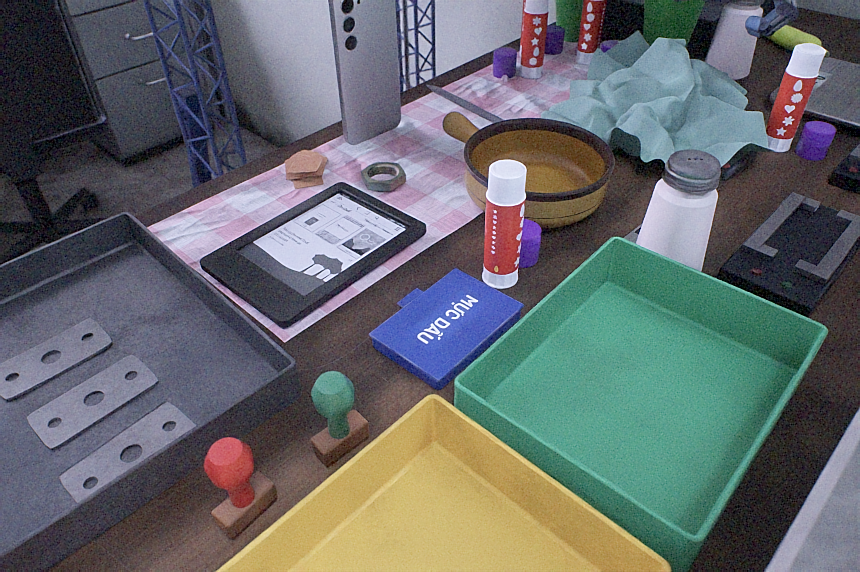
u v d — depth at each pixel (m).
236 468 0.347
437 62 1.662
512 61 0.837
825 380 0.459
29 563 0.355
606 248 0.504
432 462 0.412
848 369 0.466
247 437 0.434
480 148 0.647
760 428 0.425
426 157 0.703
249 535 0.382
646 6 0.829
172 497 0.402
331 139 0.742
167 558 0.372
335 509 0.369
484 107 0.791
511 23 1.444
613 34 0.964
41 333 0.508
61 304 0.533
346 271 0.544
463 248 0.584
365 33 0.662
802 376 0.413
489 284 0.542
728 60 0.813
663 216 0.495
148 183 2.290
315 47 1.994
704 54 0.886
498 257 0.519
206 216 0.630
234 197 0.654
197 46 1.150
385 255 0.560
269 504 0.393
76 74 1.505
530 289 0.540
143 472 0.383
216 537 0.381
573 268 0.559
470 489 0.397
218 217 0.628
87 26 2.025
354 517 0.384
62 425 0.437
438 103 0.802
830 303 0.518
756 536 0.374
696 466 0.405
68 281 0.555
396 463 0.399
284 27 2.056
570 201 0.567
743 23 0.785
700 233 0.496
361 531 0.378
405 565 0.362
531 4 0.788
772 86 0.819
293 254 0.567
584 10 0.840
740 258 0.539
